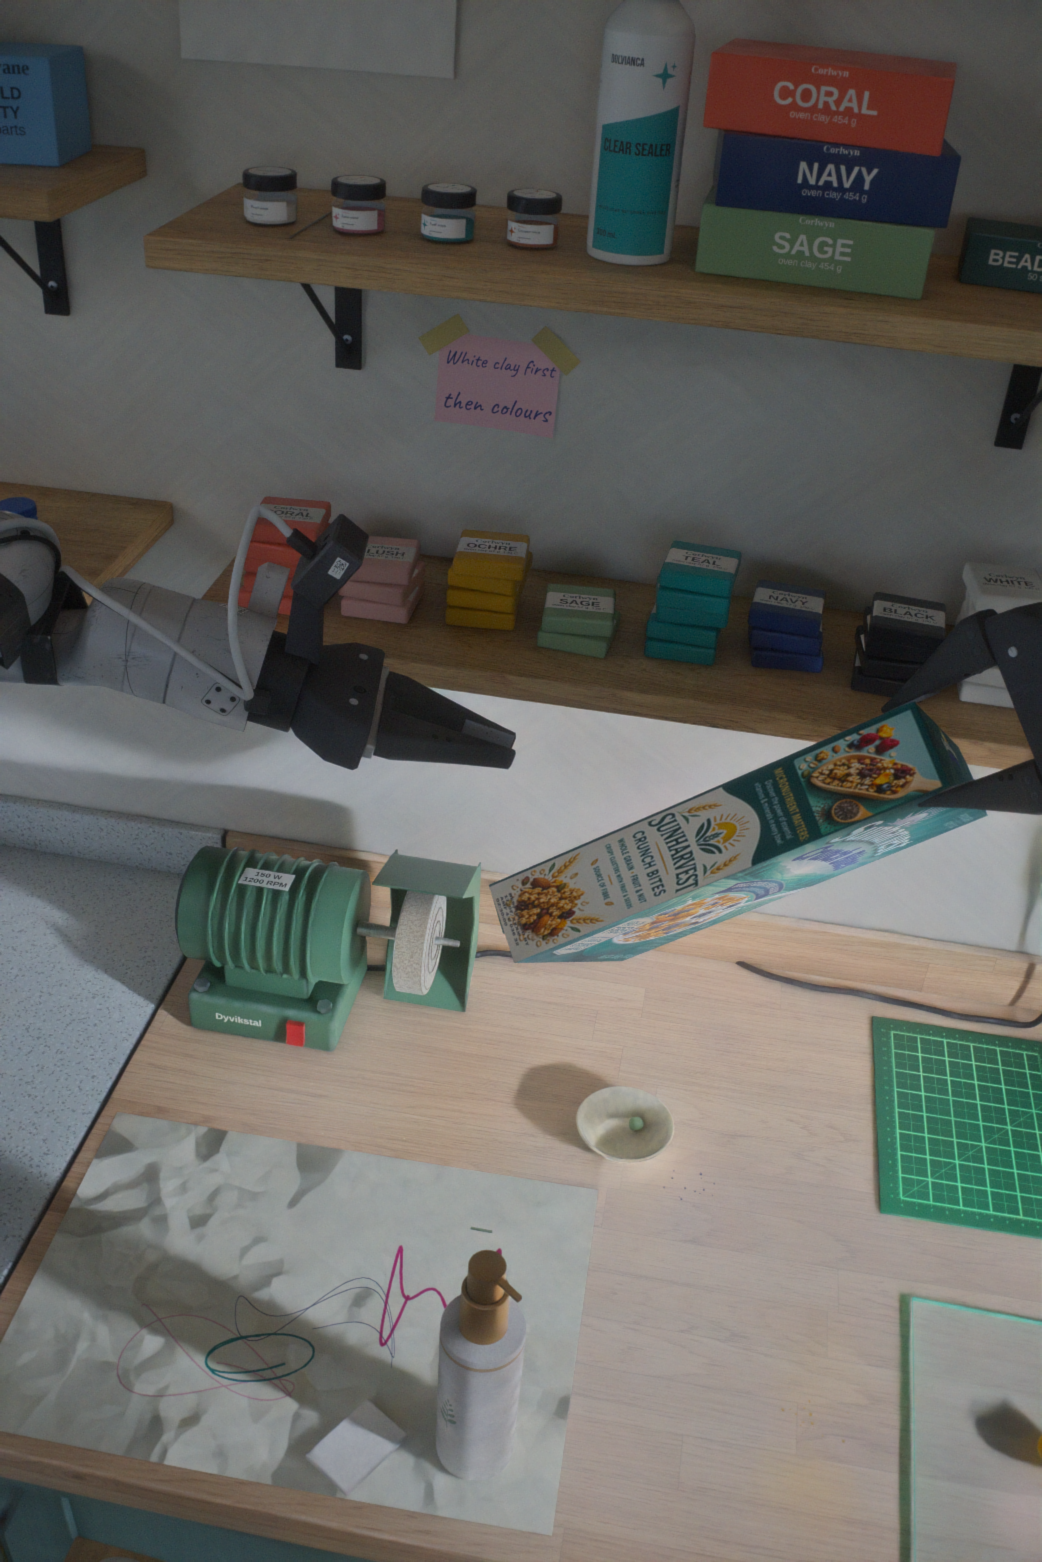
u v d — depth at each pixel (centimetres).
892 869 132.6
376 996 133.4
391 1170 116.2
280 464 120.4
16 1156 114.8
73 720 139.9
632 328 108.7
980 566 106.2
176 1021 129.0
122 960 135.4
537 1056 128.2
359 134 104.1
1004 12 92.2
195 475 122.4
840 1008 135.8
